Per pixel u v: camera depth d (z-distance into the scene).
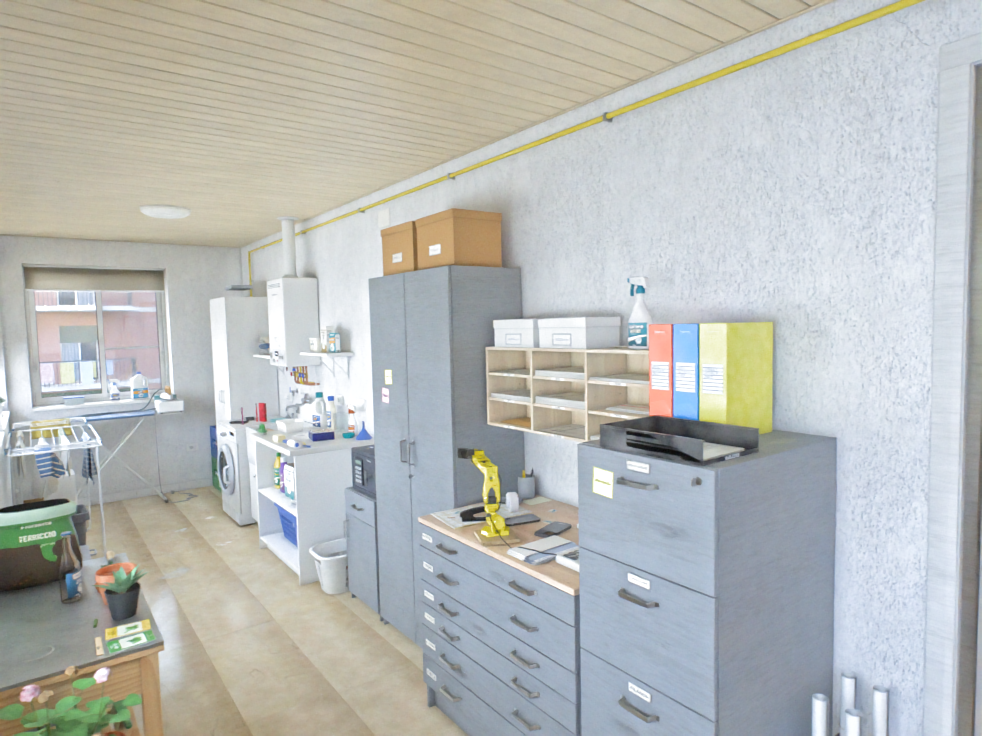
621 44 2.062
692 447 1.553
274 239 5.922
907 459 1.720
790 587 1.730
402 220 3.915
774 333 2.005
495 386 2.892
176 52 2.045
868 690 1.838
